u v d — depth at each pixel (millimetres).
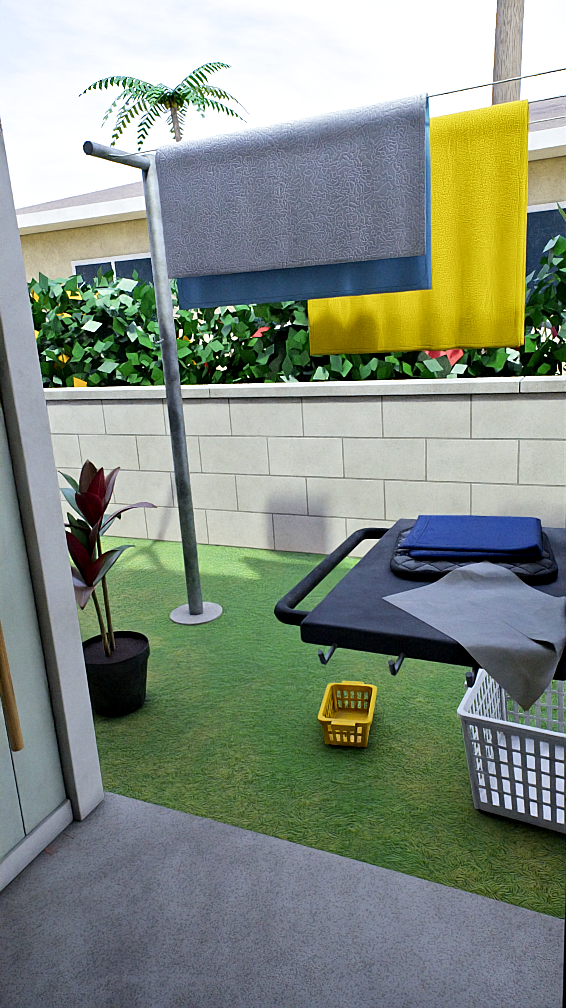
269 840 1635
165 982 1308
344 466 3366
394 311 2239
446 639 665
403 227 1925
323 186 1985
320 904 1452
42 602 1600
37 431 1539
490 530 904
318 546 3538
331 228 2011
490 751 1839
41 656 1631
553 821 1598
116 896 1508
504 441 3027
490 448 3059
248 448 3561
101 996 1291
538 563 809
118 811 1767
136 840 1665
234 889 1504
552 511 3019
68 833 1704
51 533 1593
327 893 1477
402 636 680
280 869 1548
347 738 1953
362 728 1930
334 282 2085
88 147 2204
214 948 1369
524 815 1629
